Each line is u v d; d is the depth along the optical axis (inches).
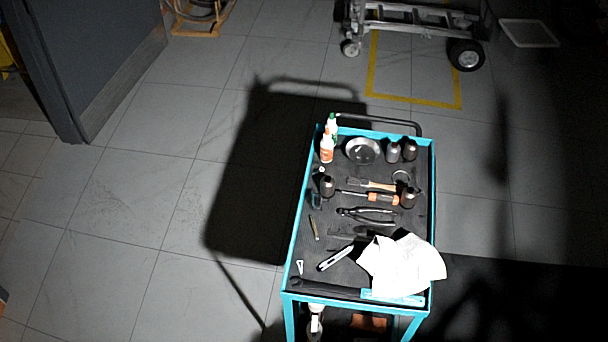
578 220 95.25
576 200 98.71
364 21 120.46
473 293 84.97
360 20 117.12
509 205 97.86
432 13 127.37
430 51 130.79
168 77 122.42
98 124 108.39
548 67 129.45
